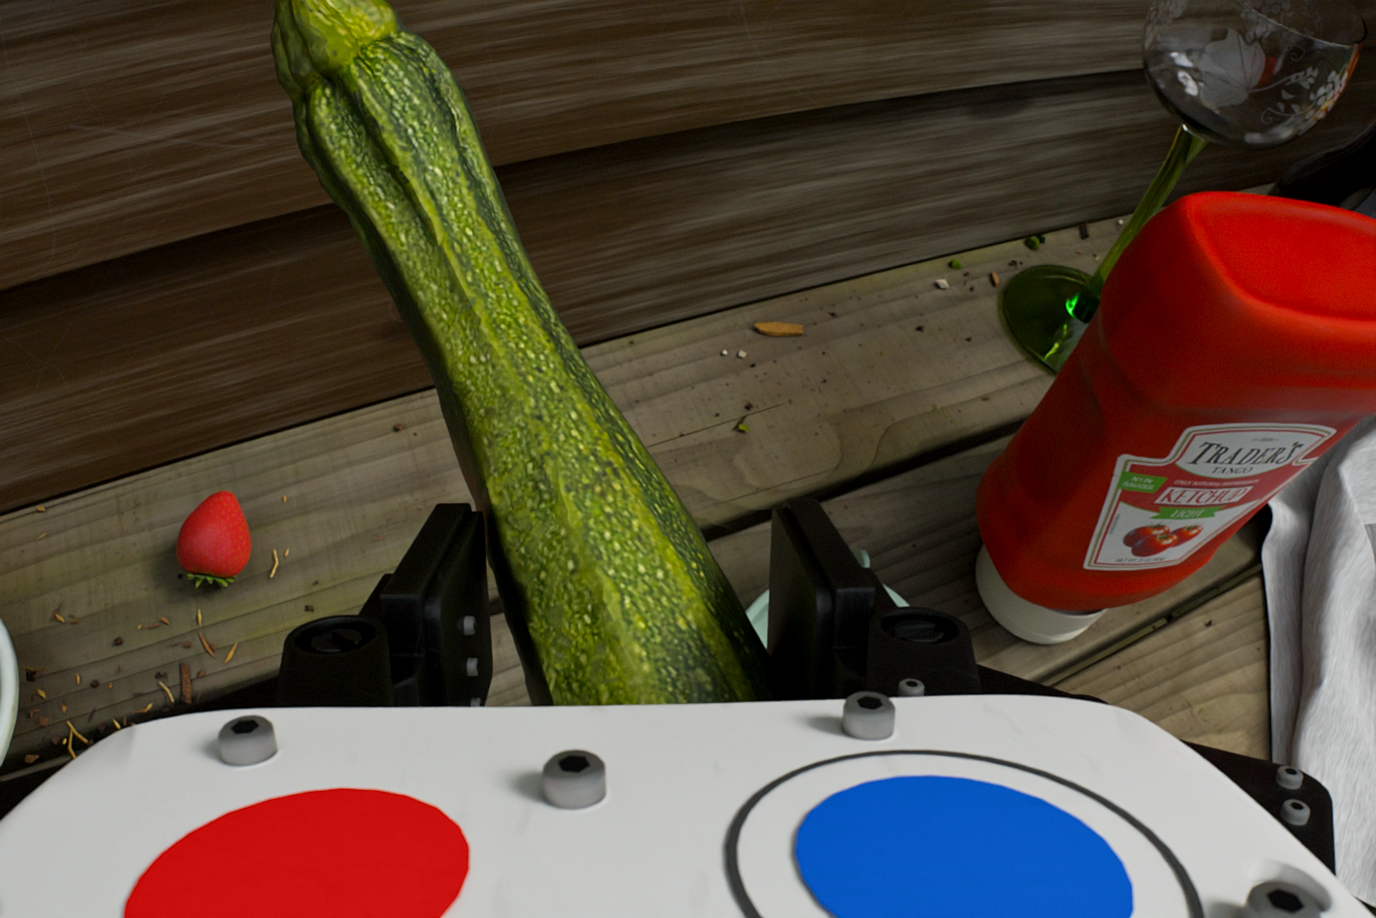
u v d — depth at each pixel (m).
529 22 0.296
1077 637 0.317
